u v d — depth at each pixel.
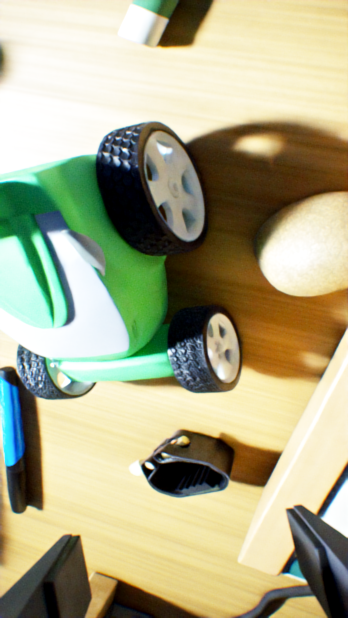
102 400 0.320
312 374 0.271
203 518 0.337
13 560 0.418
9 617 0.096
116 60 0.234
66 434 0.341
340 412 0.200
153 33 0.214
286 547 0.236
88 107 0.246
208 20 0.216
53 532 0.388
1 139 0.267
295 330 0.263
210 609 0.373
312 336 0.262
